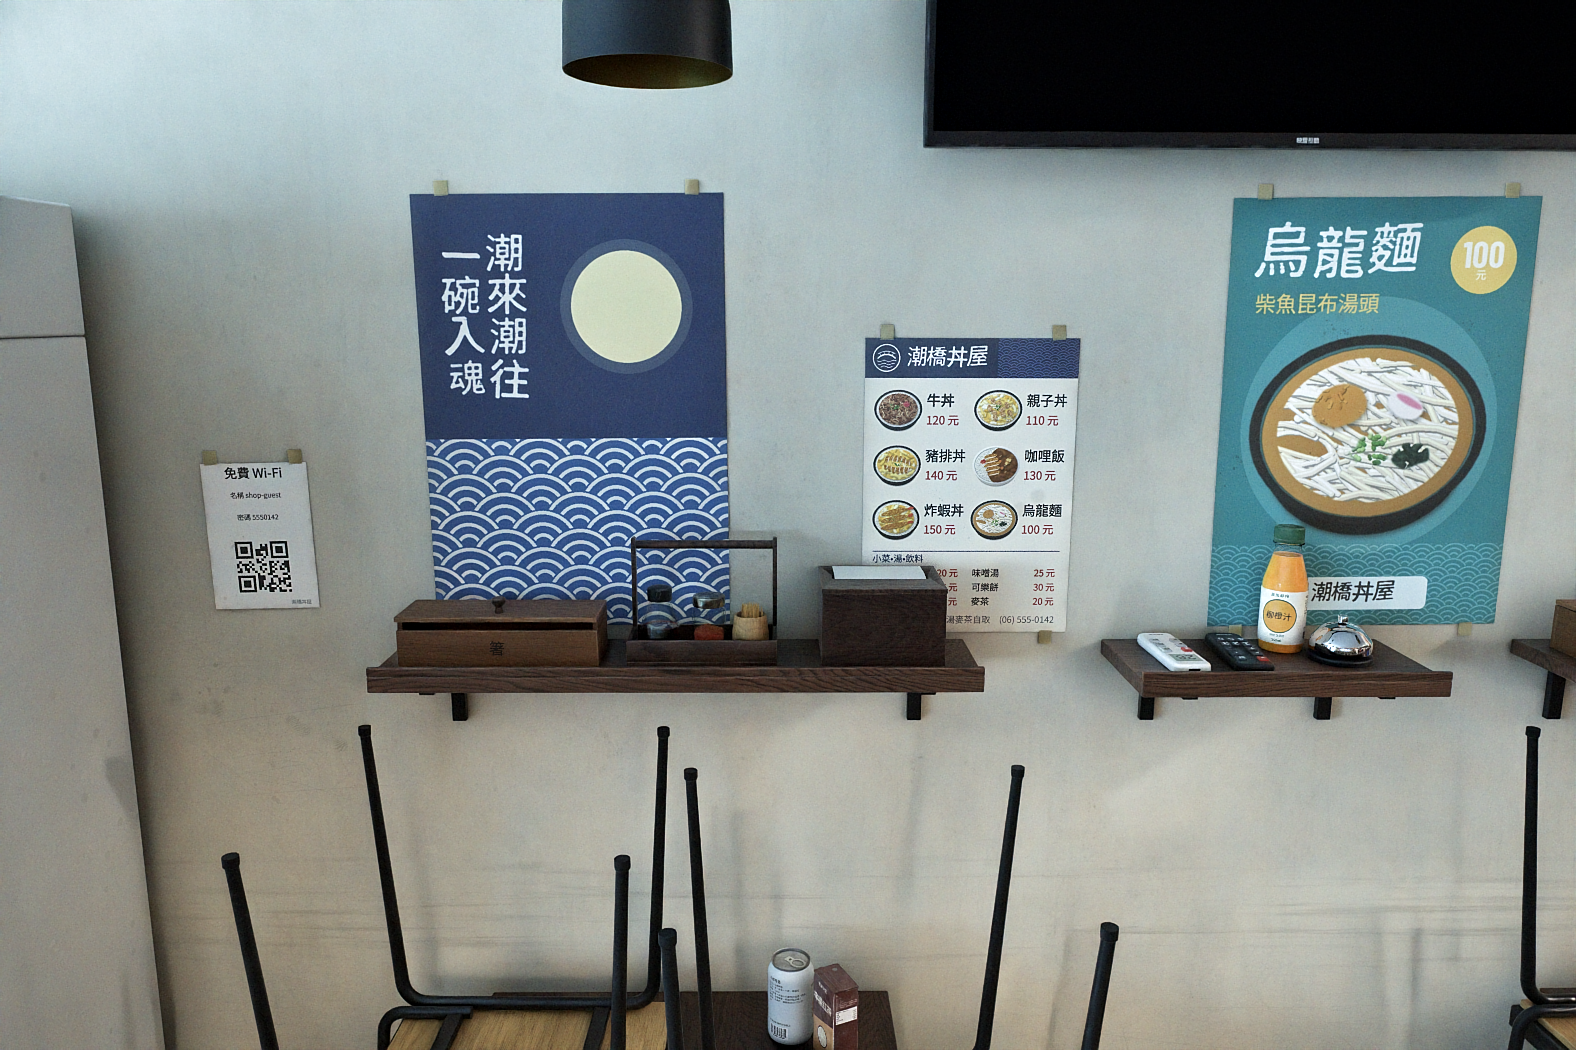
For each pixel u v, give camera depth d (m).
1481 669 1.631
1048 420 1.553
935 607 1.446
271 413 1.541
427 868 1.669
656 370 1.534
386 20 1.449
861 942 1.700
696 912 1.389
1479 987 1.726
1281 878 1.688
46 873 1.408
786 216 1.500
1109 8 1.371
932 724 1.636
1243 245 1.512
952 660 1.509
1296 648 1.542
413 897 1.677
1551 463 1.575
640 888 1.679
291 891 1.673
